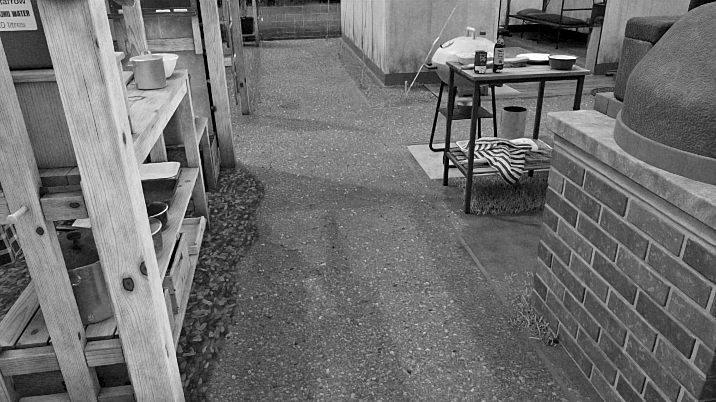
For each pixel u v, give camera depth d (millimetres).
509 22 9567
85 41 1018
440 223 2845
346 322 2088
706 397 1285
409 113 4850
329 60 7437
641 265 1454
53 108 1267
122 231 1187
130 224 1183
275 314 2144
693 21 1344
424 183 3350
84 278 1466
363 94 5555
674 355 1354
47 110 1267
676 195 1275
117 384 1608
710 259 1215
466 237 2699
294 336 2017
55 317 1382
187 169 2645
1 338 1476
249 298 2249
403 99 5183
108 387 1608
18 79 1219
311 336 2015
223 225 2872
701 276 1251
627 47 1669
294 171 3581
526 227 2785
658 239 1382
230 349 1956
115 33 3234
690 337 1295
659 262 1385
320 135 4298
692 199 1226
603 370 1676
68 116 1069
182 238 2232
